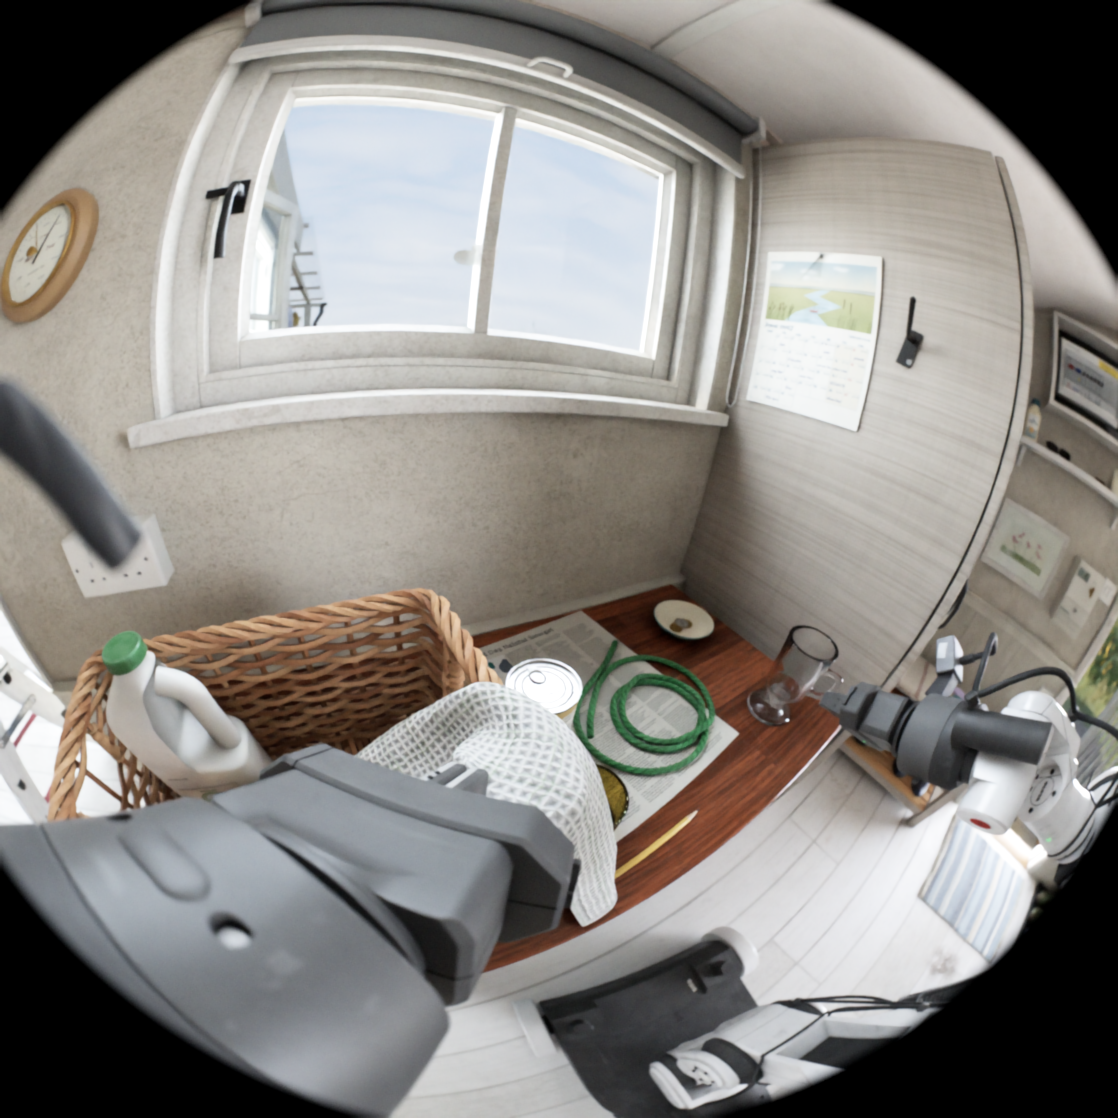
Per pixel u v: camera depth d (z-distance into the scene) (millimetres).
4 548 146
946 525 314
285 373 343
